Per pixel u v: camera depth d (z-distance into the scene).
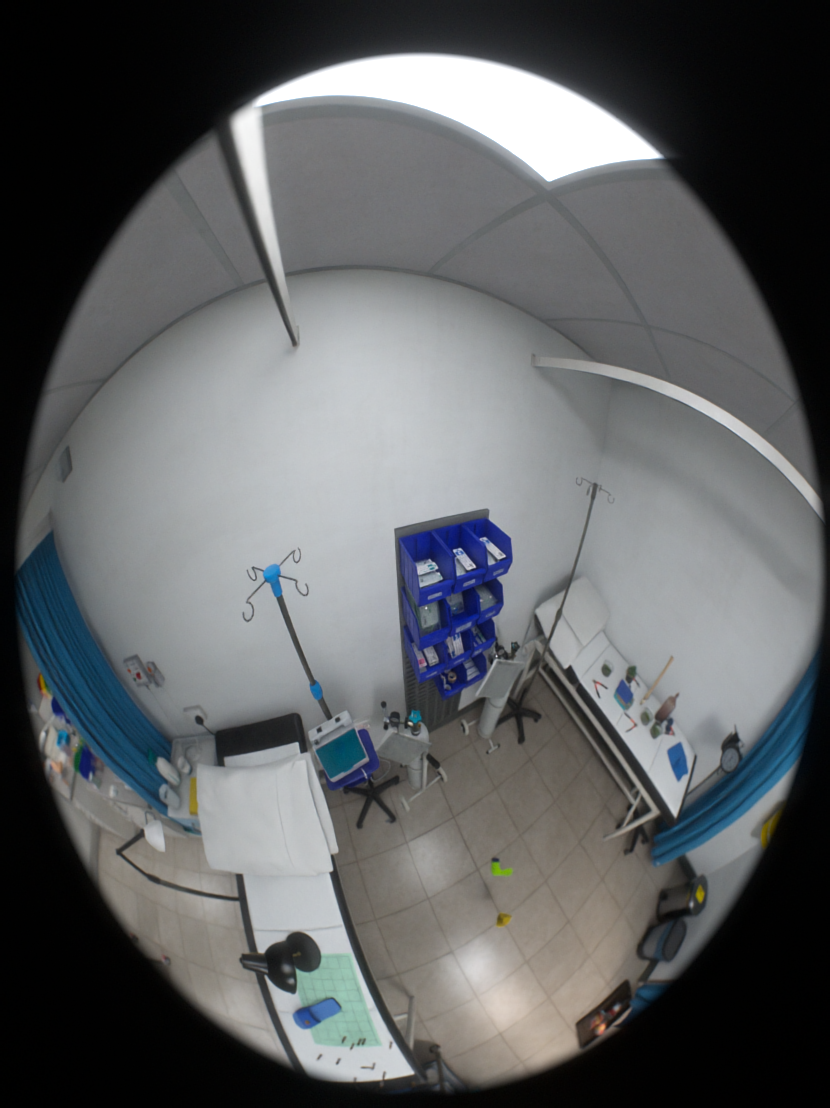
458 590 0.864
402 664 1.268
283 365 0.485
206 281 0.185
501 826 1.252
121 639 0.422
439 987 0.412
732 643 0.443
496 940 0.635
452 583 0.817
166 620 0.561
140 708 0.559
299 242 0.244
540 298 0.510
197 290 0.188
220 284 0.230
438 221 0.253
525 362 0.779
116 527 0.315
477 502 1.005
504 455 0.953
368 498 0.794
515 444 0.951
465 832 1.254
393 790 1.495
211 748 0.808
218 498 0.545
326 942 0.364
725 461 0.400
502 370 0.764
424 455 0.810
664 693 0.968
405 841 1.219
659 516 0.955
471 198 0.176
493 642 1.145
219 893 0.537
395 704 1.425
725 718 0.412
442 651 1.044
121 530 0.335
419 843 1.210
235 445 0.513
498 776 1.540
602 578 1.504
